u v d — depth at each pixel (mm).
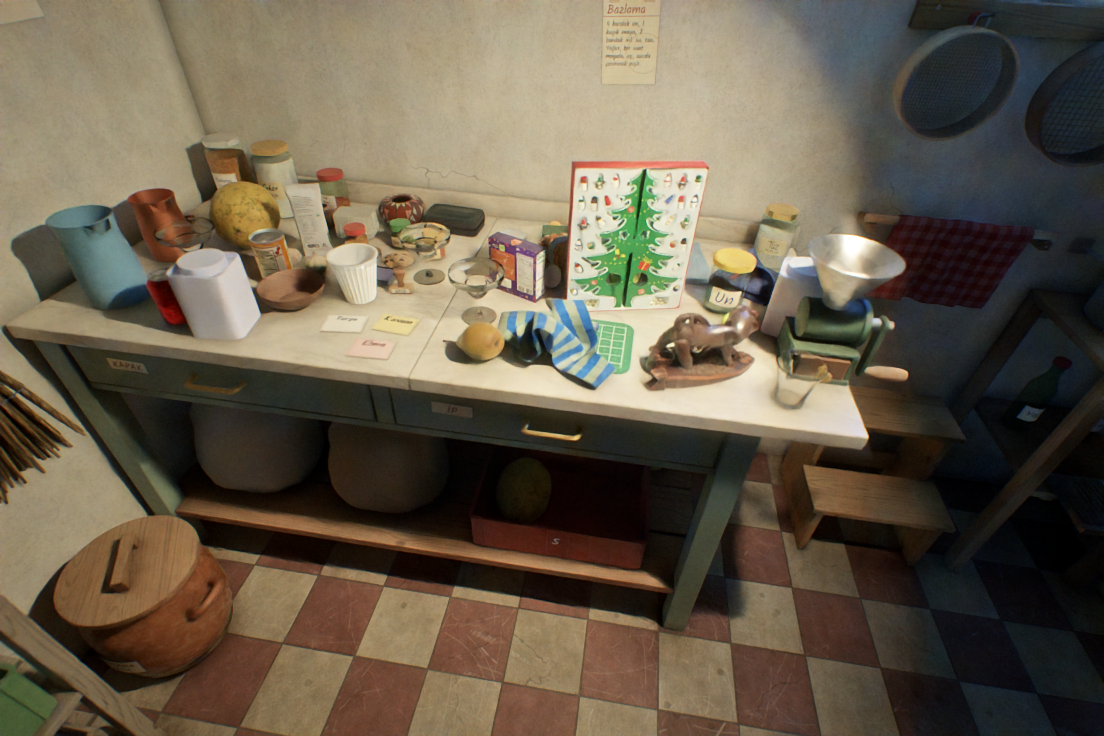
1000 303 1583
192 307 1066
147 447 1434
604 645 1509
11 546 1212
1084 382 1704
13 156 1119
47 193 1193
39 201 1179
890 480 1724
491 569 1669
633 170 1057
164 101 1457
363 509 1585
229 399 1211
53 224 1091
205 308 1067
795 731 1367
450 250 1449
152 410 1547
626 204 1108
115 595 1208
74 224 1132
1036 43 1200
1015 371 1715
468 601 1588
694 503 1892
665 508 1634
